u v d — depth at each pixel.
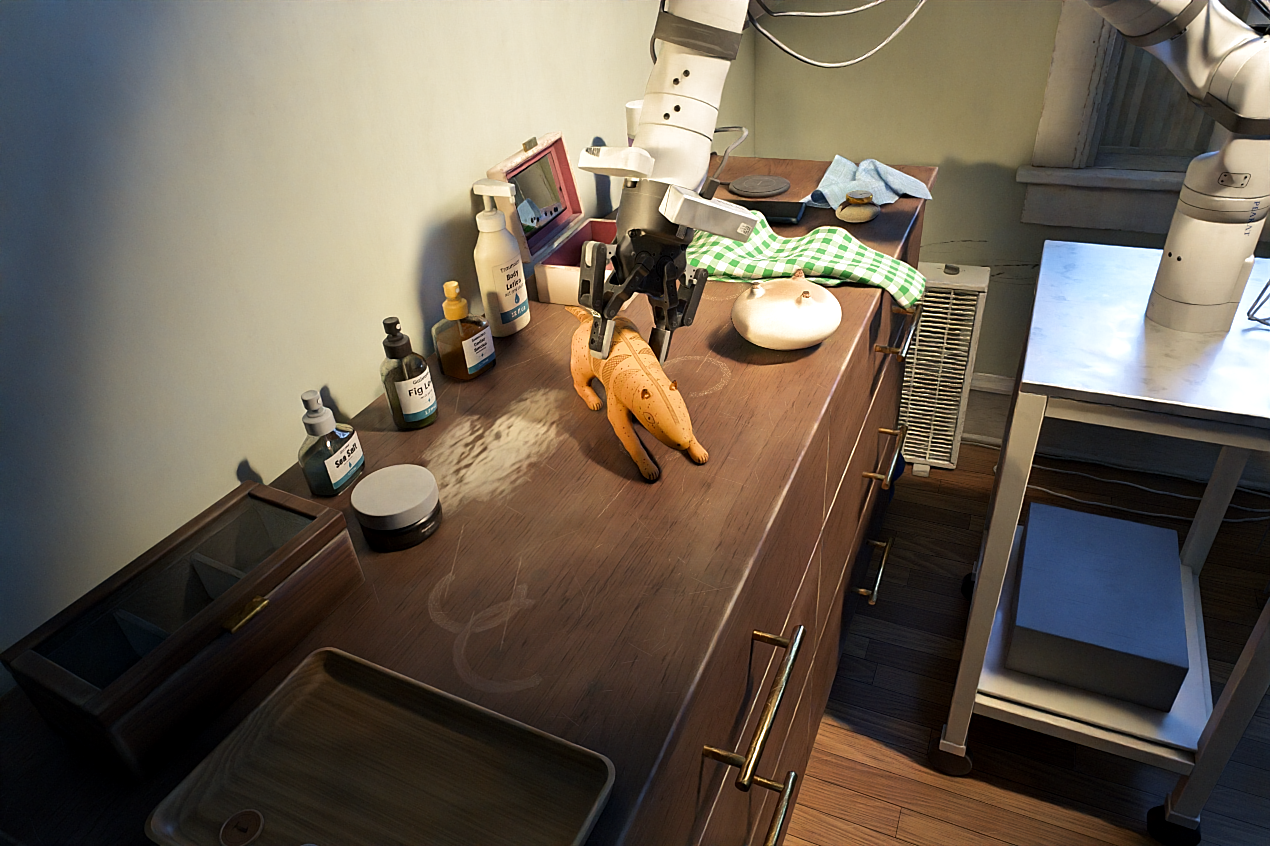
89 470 0.645
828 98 1.892
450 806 0.492
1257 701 1.079
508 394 0.887
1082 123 1.693
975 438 2.182
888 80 1.820
